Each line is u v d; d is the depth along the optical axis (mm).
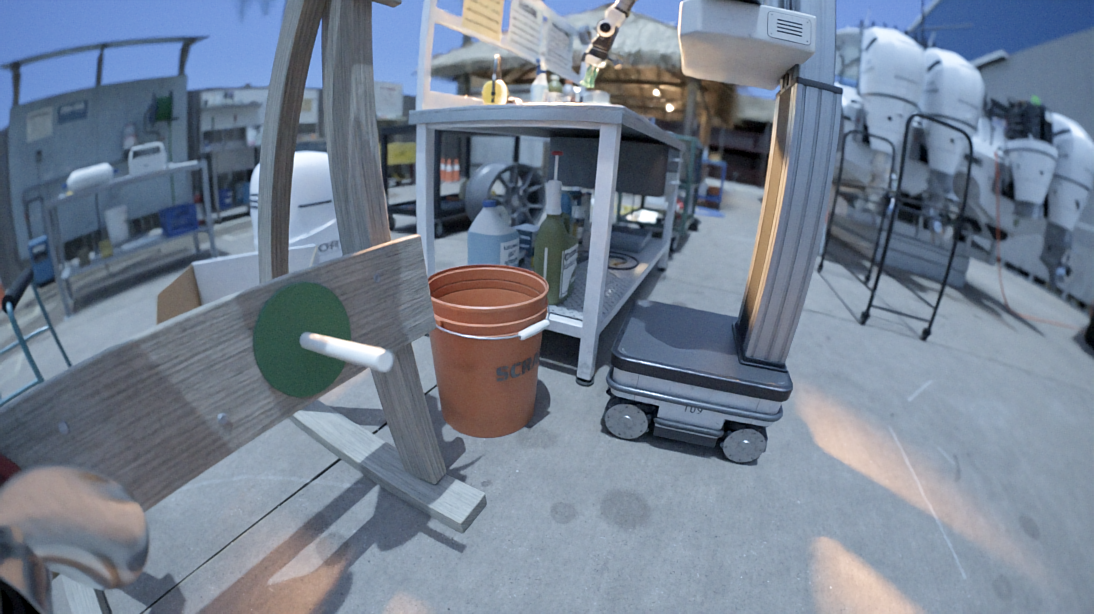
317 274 439
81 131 1542
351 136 492
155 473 228
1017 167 1862
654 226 2843
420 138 1112
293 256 1355
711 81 7052
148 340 236
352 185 522
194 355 287
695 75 888
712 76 861
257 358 358
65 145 1395
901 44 1918
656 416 891
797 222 706
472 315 769
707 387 807
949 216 2332
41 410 112
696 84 5902
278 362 385
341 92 474
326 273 452
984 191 2466
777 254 744
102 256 1320
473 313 767
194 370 287
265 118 508
